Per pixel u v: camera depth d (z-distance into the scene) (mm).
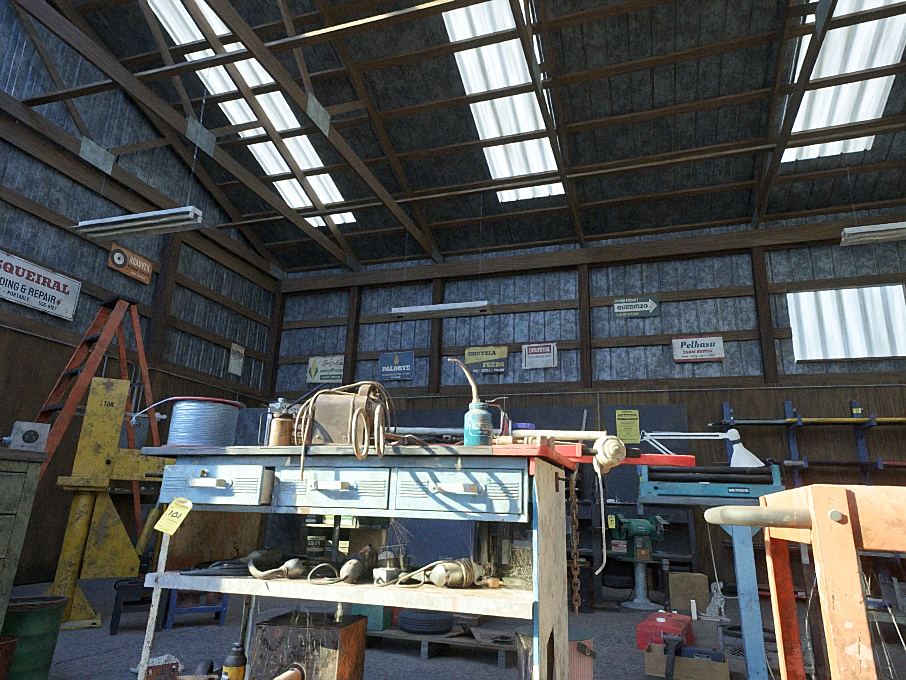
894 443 6784
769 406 7269
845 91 6513
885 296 7377
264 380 9743
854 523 698
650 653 3216
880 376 7131
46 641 2704
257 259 9636
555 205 8338
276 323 9978
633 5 6006
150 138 7888
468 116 7334
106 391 4406
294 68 7120
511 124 7349
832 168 7307
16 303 6138
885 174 7294
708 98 6754
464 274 9054
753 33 6127
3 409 5781
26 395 5987
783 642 1019
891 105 6584
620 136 7291
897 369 7131
